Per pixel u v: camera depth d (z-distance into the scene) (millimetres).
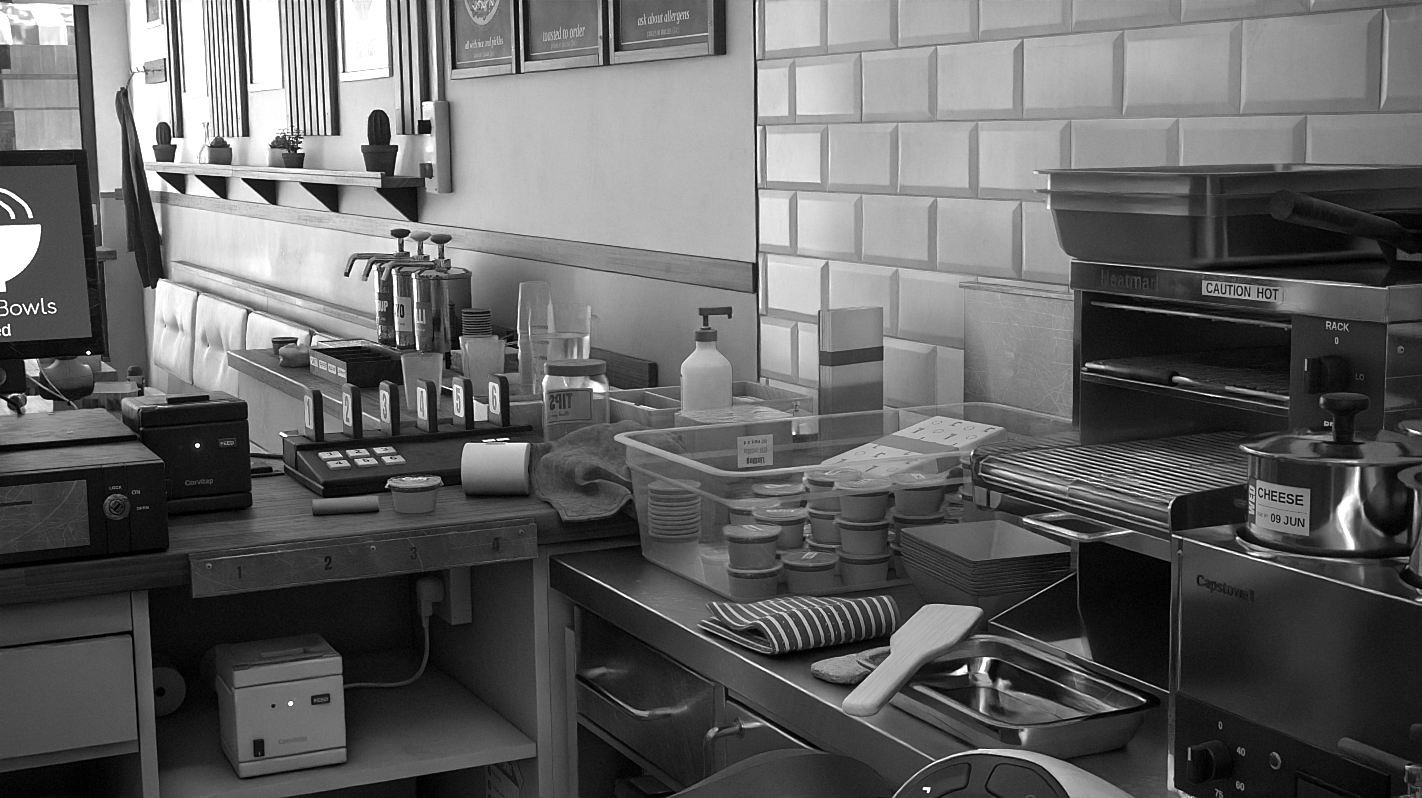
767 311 3081
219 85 6531
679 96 3302
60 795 2451
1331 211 1506
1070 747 1529
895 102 2672
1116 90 2236
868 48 2734
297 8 5506
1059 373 2351
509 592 2425
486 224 4252
